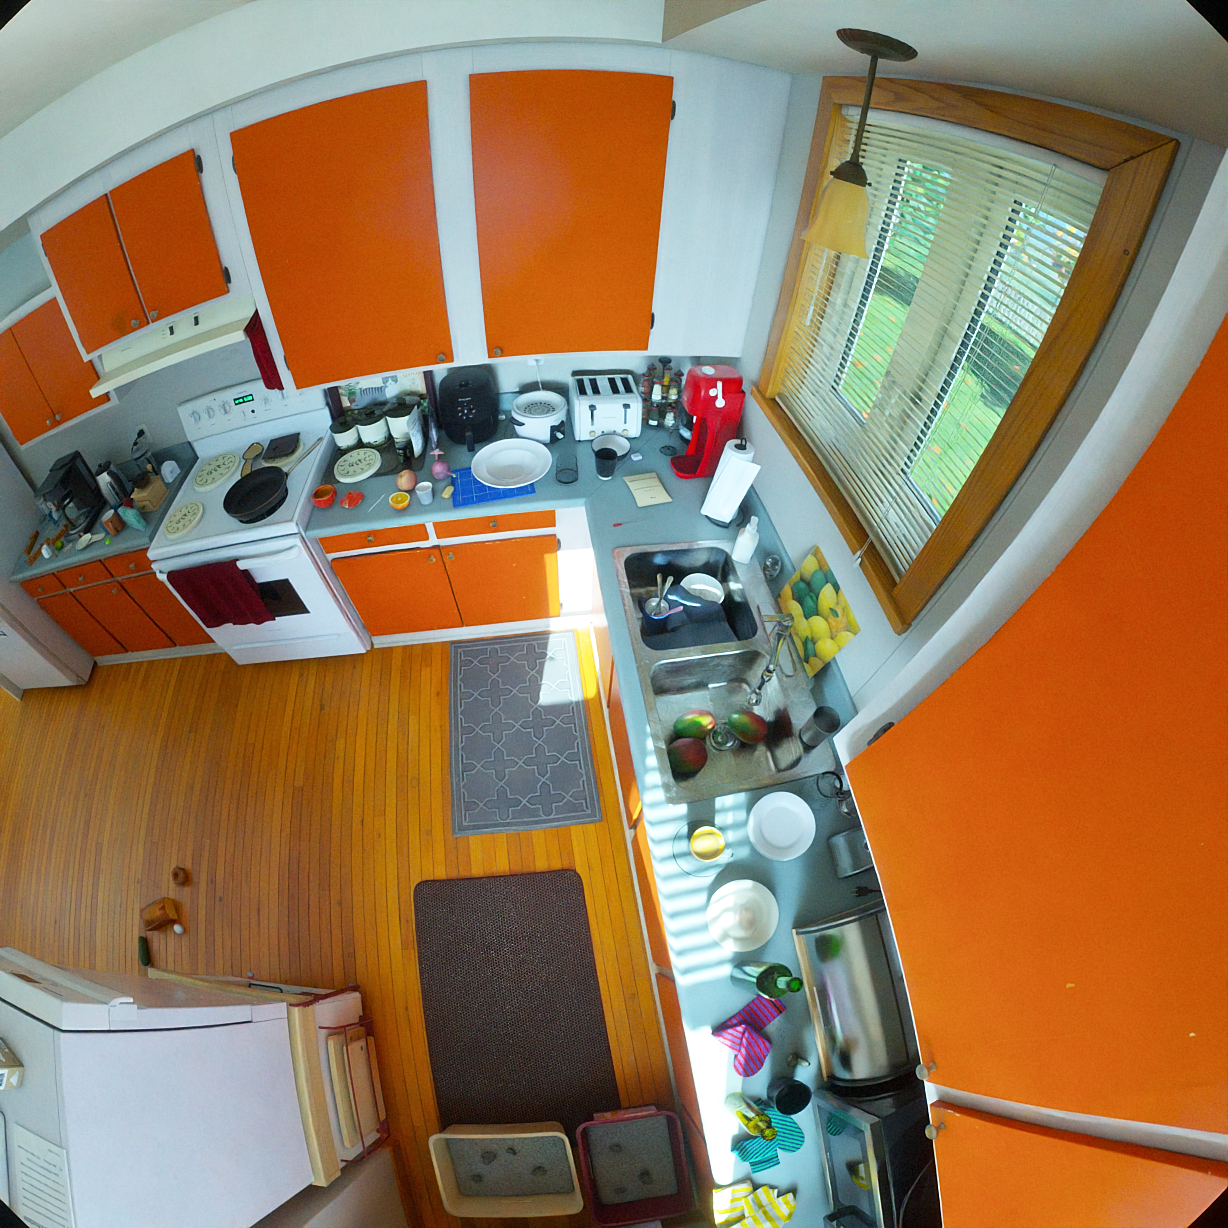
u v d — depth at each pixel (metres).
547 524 1.871
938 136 0.535
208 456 1.815
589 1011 1.454
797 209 1.055
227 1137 0.445
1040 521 0.363
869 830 0.663
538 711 2.173
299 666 2.228
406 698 2.175
